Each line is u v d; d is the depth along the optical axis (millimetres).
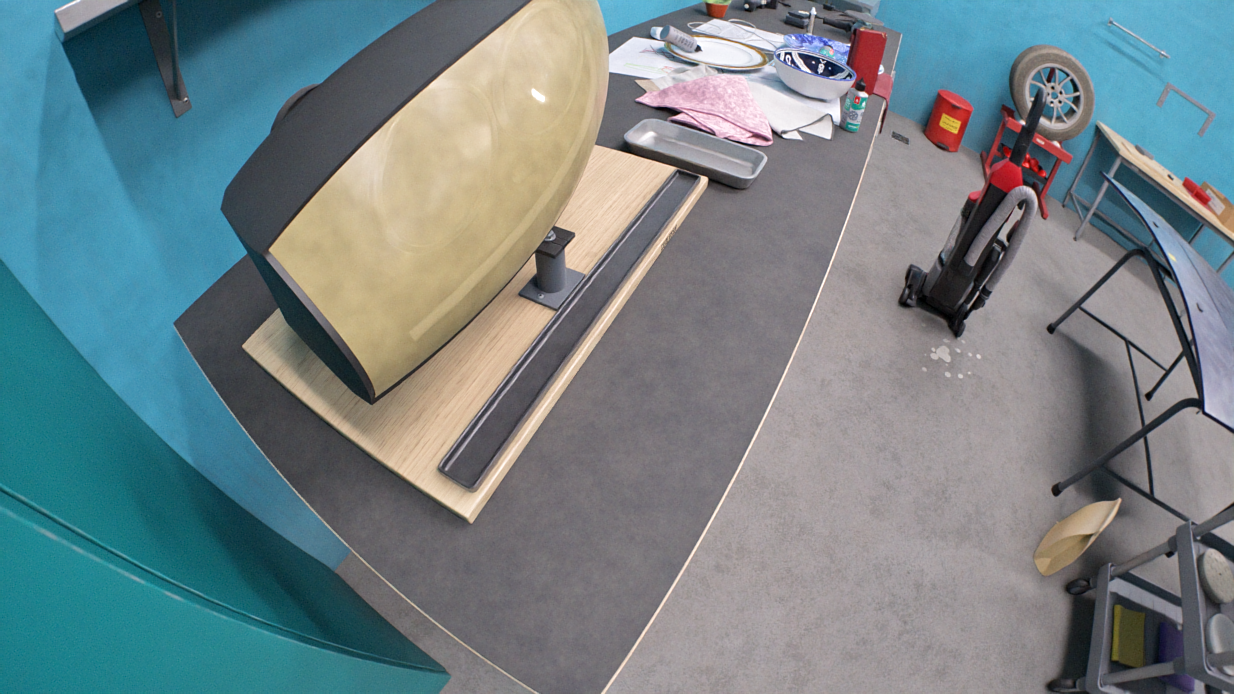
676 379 513
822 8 1815
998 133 2540
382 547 386
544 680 323
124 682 192
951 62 2655
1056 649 899
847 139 886
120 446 358
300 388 462
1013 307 1891
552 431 471
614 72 1034
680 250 639
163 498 388
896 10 2644
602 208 655
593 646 344
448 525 405
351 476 427
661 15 1438
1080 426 1449
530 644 343
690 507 425
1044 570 1077
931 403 1551
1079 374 1630
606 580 381
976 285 1565
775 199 725
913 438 1463
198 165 501
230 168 555
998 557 1156
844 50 1261
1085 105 1897
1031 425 1471
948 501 1307
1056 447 1397
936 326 1790
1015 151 1147
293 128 283
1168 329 1873
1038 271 2095
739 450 461
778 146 837
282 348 494
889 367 1653
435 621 352
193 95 441
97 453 283
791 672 1019
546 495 429
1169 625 693
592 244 608
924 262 2047
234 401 468
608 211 651
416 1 699
